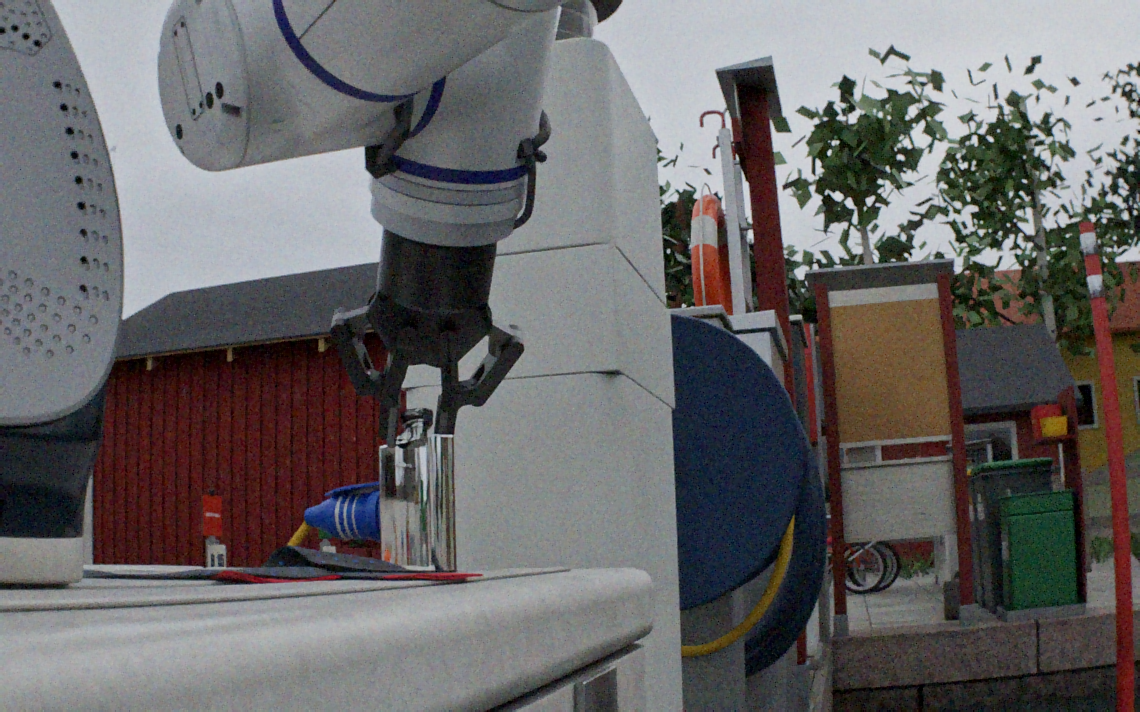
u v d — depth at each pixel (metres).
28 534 0.312
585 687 0.545
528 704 0.470
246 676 0.242
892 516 5.353
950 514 5.267
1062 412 5.401
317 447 7.548
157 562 7.803
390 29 0.375
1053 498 5.100
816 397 5.186
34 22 0.351
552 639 0.500
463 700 0.382
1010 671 4.902
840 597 5.291
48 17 0.357
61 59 0.357
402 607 0.355
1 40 0.337
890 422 5.384
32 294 0.322
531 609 0.478
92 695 0.185
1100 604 5.318
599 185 0.941
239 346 7.701
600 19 1.214
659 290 1.145
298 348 7.732
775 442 1.437
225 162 0.449
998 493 5.614
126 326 8.943
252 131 0.436
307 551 0.577
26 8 0.349
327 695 0.280
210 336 7.892
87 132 0.359
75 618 0.218
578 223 0.934
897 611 6.535
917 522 5.310
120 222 0.361
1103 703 4.437
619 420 0.909
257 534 7.561
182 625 0.236
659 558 1.023
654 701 0.949
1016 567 5.098
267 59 0.417
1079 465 5.060
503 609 0.442
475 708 0.398
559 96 0.961
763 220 3.287
